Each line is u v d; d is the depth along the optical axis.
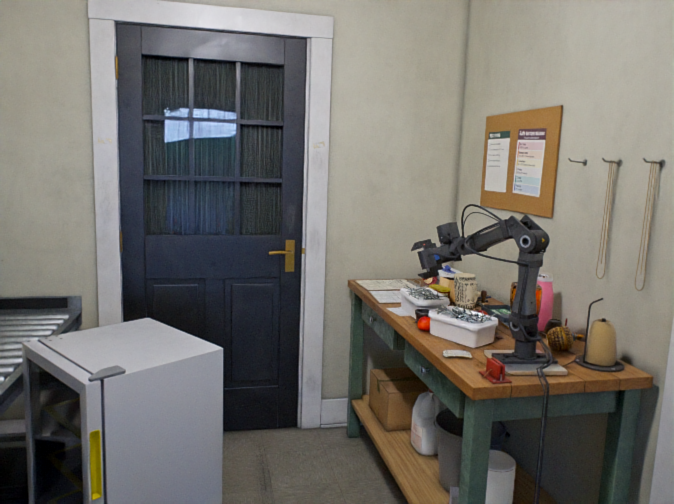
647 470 1.752
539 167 2.297
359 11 2.816
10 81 2.520
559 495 2.190
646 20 1.753
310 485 2.548
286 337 2.997
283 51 2.764
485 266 2.769
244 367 2.977
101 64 2.574
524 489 2.188
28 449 1.850
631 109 1.816
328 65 2.804
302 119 2.837
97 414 1.526
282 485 2.540
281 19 2.718
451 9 2.920
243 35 2.711
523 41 2.434
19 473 2.334
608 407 1.716
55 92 2.567
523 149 2.413
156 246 2.774
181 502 1.774
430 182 3.043
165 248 2.785
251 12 2.682
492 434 2.239
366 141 2.928
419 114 2.970
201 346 1.830
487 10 2.746
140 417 1.626
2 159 2.561
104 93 2.595
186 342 1.864
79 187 2.653
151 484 1.682
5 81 2.515
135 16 2.573
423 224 3.072
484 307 2.365
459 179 3.054
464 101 2.993
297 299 2.978
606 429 1.775
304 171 2.880
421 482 2.212
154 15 2.590
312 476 2.621
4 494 2.050
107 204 2.674
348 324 3.065
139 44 2.615
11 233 2.618
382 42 2.866
